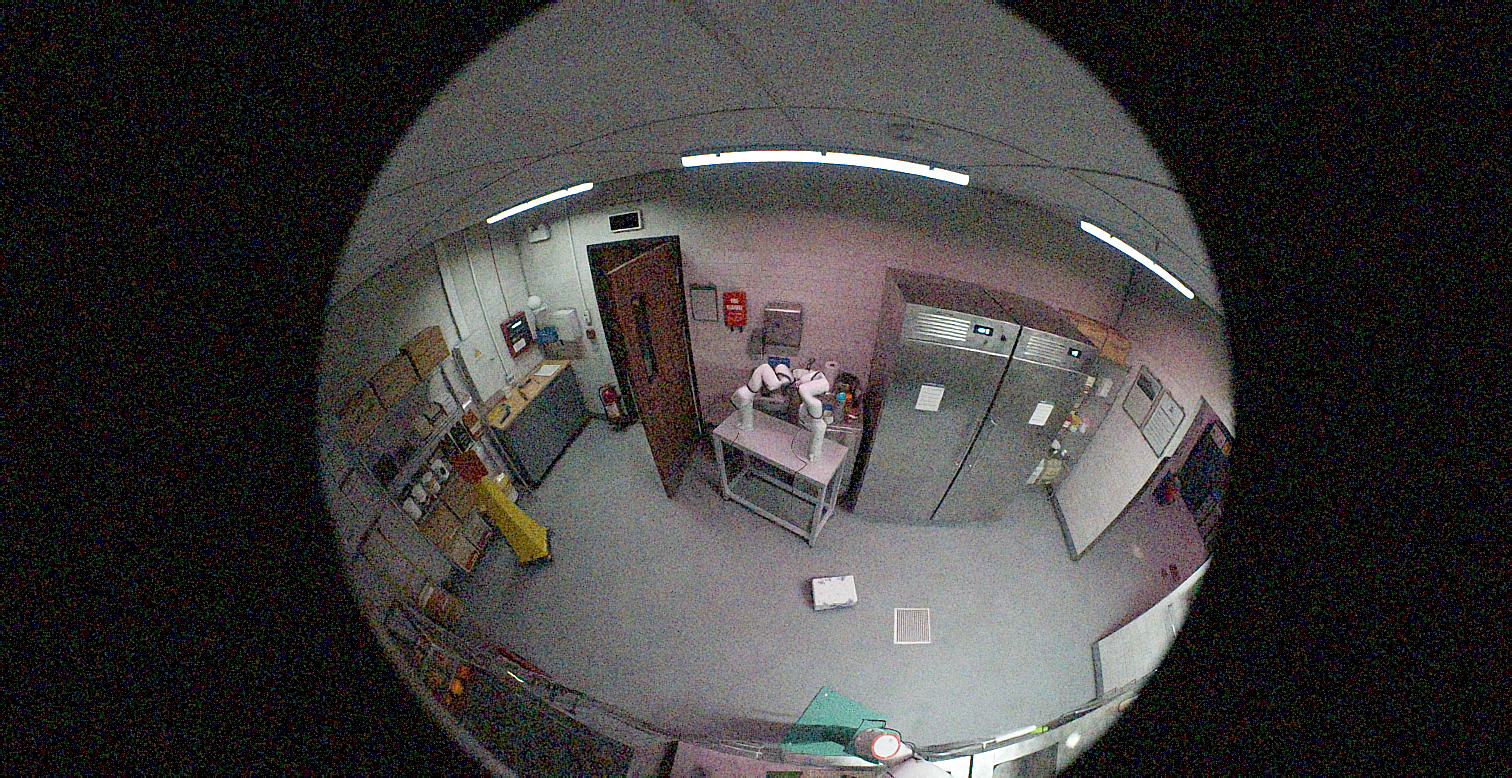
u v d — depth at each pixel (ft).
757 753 2.904
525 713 1.824
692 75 0.870
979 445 6.714
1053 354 5.000
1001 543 8.151
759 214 7.104
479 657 4.638
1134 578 5.665
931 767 1.418
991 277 6.808
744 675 5.836
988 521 8.361
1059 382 5.291
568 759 1.548
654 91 0.996
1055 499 8.883
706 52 0.657
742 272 8.116
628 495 9.795
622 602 7.025
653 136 2.150
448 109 0.337
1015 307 5.782
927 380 6.010
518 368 9.582
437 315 5.743
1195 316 2.800
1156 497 7.981
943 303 5.389
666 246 7.490
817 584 7.266
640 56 0.594
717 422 9.745
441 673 1.595
